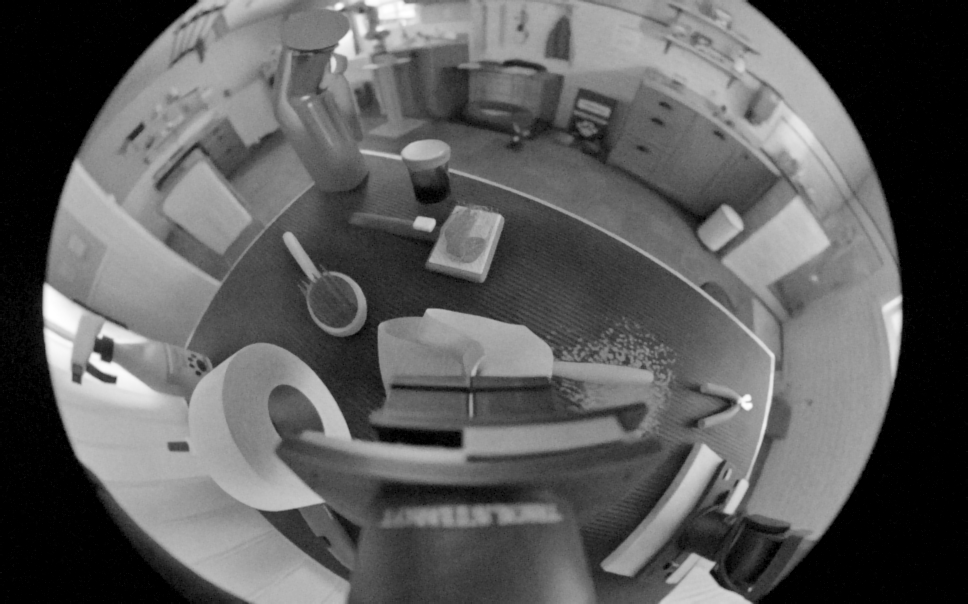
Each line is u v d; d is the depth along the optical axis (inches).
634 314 9.30
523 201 11.85
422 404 2.57
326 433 6.08
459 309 9.45
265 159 75.98
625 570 3.87
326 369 8.45
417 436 2.15
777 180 21.68
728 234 41.04
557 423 2.11
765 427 26.88
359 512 2.09
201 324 9.10
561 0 20.30
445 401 2.63
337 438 2.02
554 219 11.35
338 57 4.87
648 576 3.13
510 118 65.15
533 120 68.12
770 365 7.62
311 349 8.76
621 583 3.72
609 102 50.29
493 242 10.00
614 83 45.09
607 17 21.38
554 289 9.78
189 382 5.80
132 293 13.37
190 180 20.48
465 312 9.40
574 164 62.01
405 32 44.72
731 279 46.38
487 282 9.91
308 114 7.05
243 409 3.47
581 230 11.10
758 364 7.80
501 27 39.35
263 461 3.08
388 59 42.55
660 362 8.40
